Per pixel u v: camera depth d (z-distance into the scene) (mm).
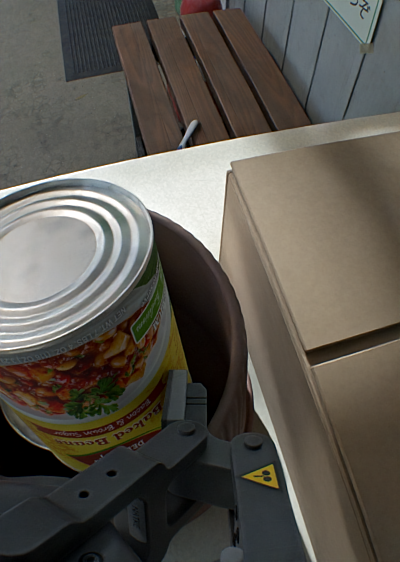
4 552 71
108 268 135
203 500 121
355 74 795
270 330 293
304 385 247
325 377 232
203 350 339
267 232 273
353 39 770
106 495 91
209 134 911
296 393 266
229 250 359
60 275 136
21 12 1867
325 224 276
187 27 1088
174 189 460
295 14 958
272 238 271
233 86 981
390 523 197
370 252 267
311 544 309
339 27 802
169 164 475
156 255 145
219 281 217
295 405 274
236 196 297
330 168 296
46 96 1584
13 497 96
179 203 451
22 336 121
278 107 951
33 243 147
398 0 611
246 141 491
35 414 145
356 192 287
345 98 856
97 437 159
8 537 74
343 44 809
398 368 234
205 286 253
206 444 123
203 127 921
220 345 318
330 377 232
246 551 82
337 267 262
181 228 230
